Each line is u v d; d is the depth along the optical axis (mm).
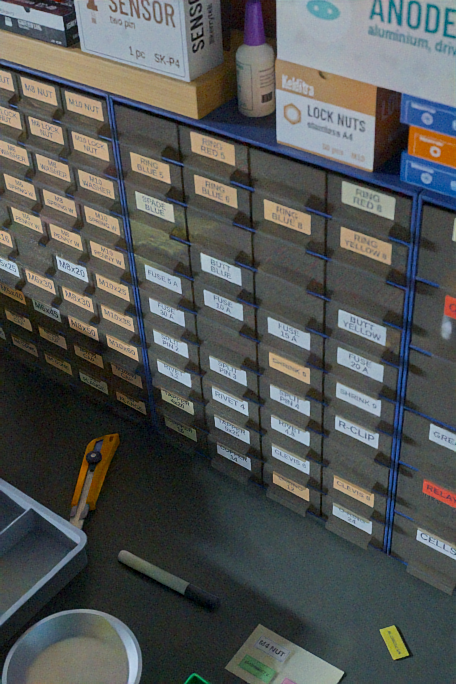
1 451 1324
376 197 864
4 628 1074
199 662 1059
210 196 1003
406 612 1095
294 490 1205
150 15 932
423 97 788
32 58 1069
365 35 790
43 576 1154
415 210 845
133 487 1262
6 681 1007
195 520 1214
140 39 958
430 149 815
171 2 906
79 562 1150
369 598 1112
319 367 1046
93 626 1071
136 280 1170
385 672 1038
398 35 771
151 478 1273
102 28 984
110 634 1063
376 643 1066
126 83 996
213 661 1059
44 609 1122
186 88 946
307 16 816
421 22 751
